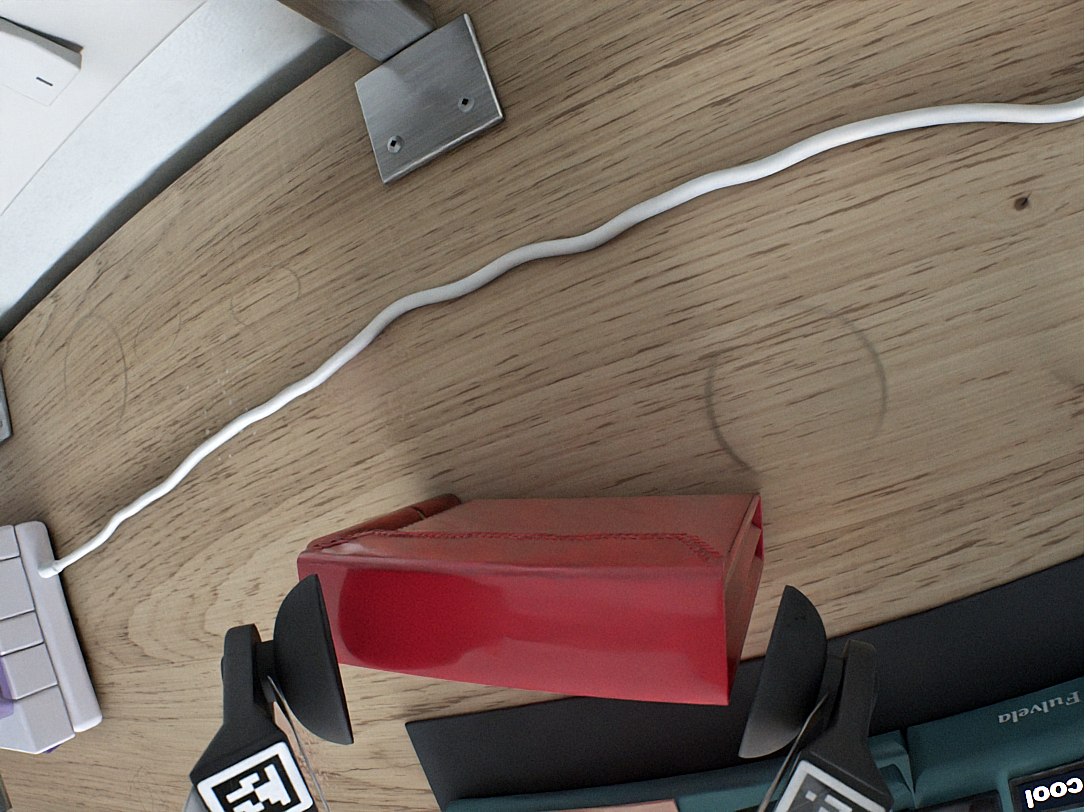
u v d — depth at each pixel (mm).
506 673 143
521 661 141
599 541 150
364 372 277
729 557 143
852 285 202
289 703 128
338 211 279
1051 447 179
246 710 112
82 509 373
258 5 251
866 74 196
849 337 204
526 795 248
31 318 392
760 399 216
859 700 114
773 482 215
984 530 189
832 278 205
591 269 236
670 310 226
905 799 164
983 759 158
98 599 373
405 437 270
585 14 232
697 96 218
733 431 220
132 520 350
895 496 200
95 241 384
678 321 225
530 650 140
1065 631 175
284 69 301
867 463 203
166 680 349
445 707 270
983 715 177
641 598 130
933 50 186
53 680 353
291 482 296
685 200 218
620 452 235
